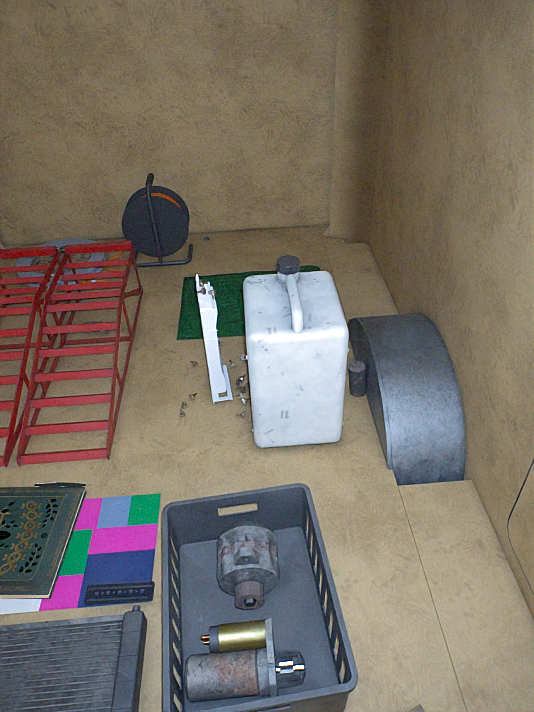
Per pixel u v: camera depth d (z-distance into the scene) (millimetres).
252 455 1496
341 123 2138
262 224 2531
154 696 1045
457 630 1119
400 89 1789
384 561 1242
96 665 1042
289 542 1283
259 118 2232
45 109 2155
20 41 2000
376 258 2266
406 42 1687
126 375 1774
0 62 2039
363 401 1642
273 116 2231
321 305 1335
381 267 2195
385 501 1365
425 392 1463
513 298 1128
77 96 2133
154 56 2062
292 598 1179
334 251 2355
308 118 2244
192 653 1099
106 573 1242
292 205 2483
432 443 1438
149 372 1781
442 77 1419
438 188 1512
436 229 1551
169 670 937
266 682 989
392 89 1880
